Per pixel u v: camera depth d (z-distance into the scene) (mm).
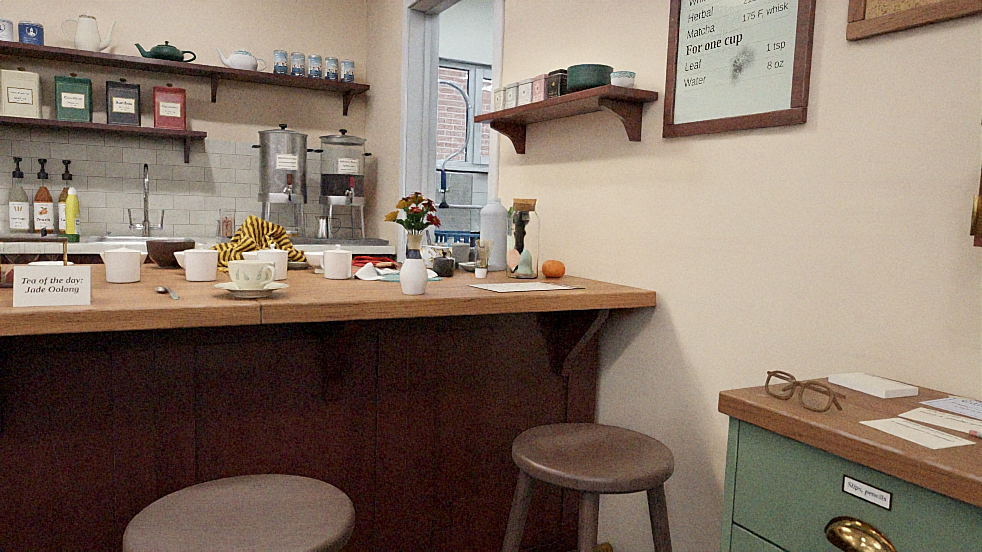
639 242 1783
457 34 5169
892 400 1033
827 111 1294
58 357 1315
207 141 3515
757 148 1441
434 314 1418
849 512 879
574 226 2047
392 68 3469
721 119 1504
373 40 3738
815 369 1325
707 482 1582
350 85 3628
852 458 858
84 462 1355
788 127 1372
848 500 880
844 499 885
